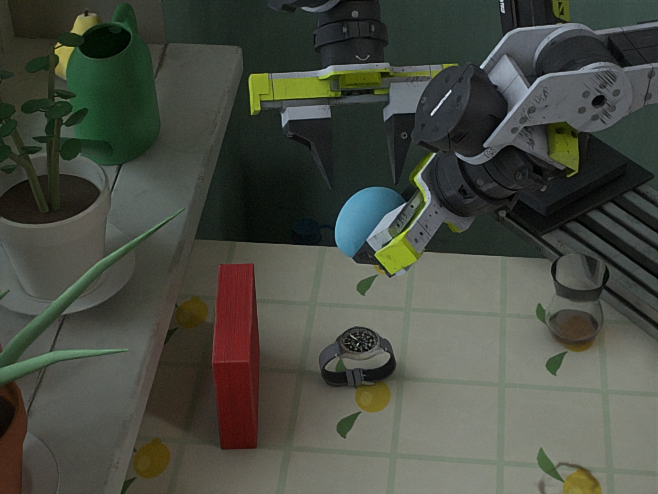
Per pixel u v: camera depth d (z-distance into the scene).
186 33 1.909
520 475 1.372
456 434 1.416
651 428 1.417
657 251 1.582
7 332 1.370
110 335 1.364
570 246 1.580
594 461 1.385
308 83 1.210
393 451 1.399
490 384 1.470
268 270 1.620
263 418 1.438
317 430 1.423
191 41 1.946
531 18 1.493
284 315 1.559
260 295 1.586
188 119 1.651
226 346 1.343
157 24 1.769
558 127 1.062
